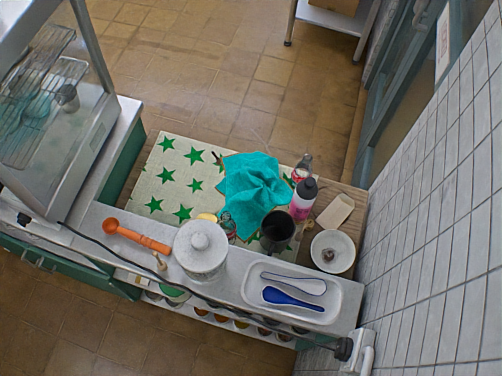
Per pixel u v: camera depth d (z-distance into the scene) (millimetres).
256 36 2372
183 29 2378
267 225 1057
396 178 934
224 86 2193
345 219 1089
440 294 514
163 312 1670
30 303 1647
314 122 2115
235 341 1632
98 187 949
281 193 1110
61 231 894
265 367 1590
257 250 1041
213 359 1596
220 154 1156
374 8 1919
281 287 860
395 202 884
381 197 1032
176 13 2440
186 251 739
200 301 1197
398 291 688
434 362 462
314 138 2072
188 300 1196
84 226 902
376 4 1893
